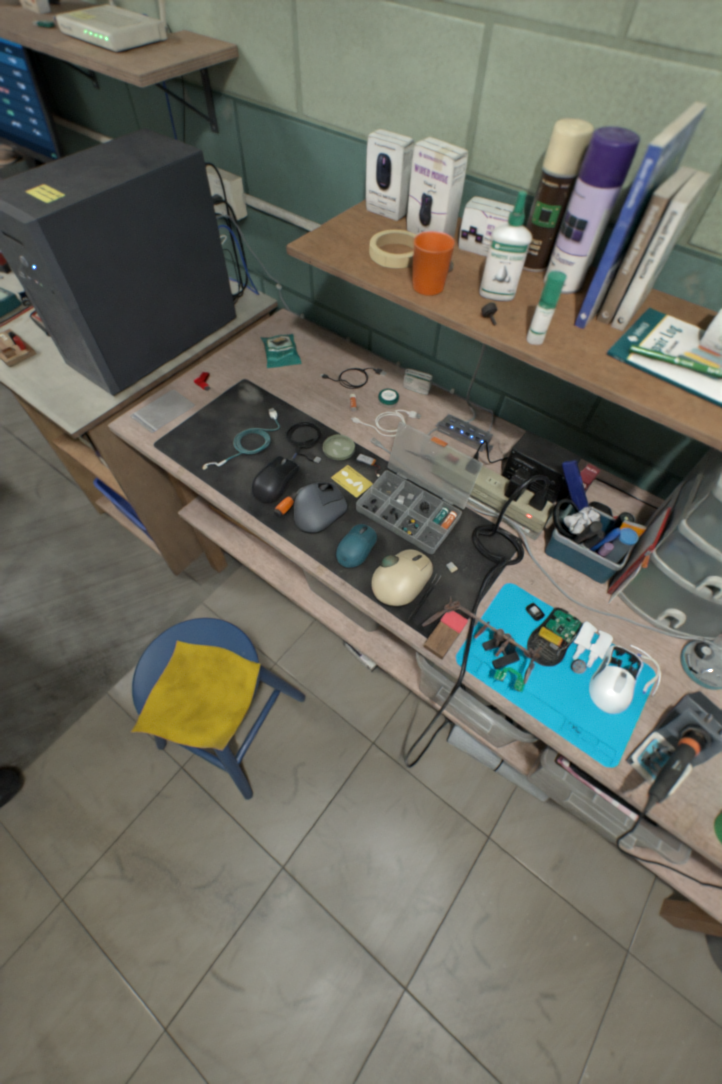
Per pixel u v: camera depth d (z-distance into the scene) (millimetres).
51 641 1670
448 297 821
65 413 1196
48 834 1371
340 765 1478
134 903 1291
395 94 896
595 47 696
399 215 952
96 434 1227
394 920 1281
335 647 1676
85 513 1957
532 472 1034
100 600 1755
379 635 1254
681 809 759
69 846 1356
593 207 724
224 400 1226
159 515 1566
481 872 1340
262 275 1438
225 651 1192
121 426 1176
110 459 1301
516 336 767
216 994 1198
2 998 1188
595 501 1010
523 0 710
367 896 1307
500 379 1164
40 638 1675
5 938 1248
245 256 1426
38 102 1371
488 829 1395
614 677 830
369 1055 1147
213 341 1355
